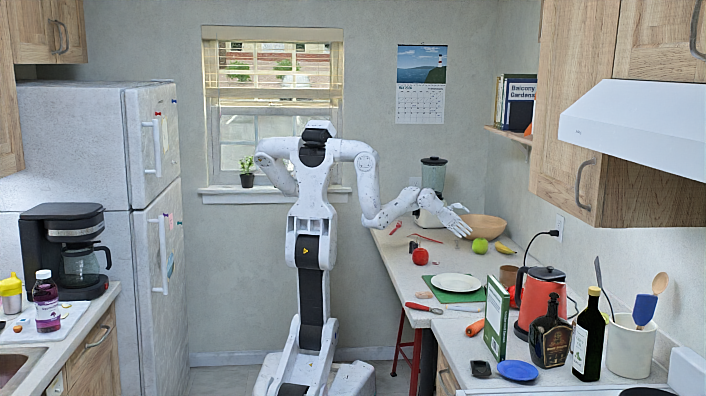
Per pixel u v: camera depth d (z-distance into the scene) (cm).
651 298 162.7
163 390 267.9
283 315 353.8
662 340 177.8
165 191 274.5
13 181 229.2
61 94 223.7
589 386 166.1
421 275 250.4
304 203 254.3
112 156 230.5
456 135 339.3
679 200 157.3
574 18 167.7
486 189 346.1
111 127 228.1
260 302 350.6
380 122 333.5
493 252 282.5
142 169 233.4
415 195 275.1
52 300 189.0
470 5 324.0
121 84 255.9
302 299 265.7
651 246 186.2
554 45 181.8
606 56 150.4
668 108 113.2
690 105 108.6
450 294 228.8
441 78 330.8
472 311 214.4
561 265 248.9
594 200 156.6
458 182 345.7
